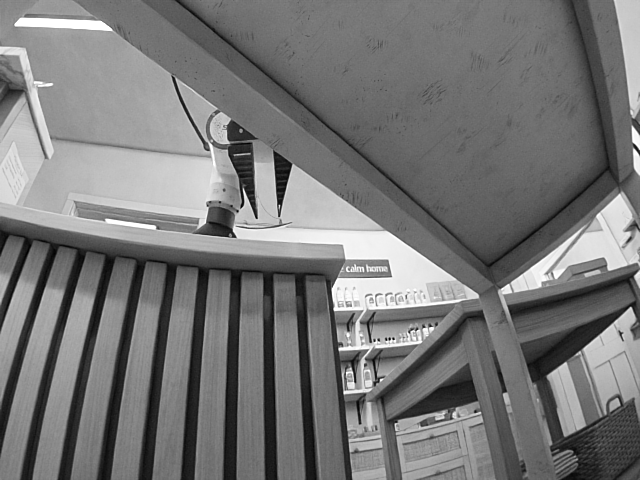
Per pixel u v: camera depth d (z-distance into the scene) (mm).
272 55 320
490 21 300
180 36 265
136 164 2769
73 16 1530
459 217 473
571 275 911
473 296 3025
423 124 370
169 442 305
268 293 466
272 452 327
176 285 434
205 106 2651
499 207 467
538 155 409
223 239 460
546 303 761
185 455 311
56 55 2343
